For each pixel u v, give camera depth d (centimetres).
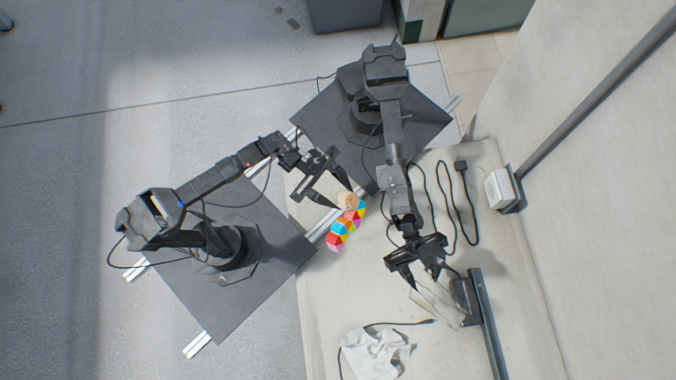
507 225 128.8
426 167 135.9
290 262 123.4
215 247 107.7
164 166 232.2
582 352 105.1
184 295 121.1
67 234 220.9
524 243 126.8
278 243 125.4
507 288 122.6
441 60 249.5
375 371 114.9
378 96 93.7
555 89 99.6
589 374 103.3
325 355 118.1
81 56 258.7
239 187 131.7
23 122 244.4
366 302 122.5
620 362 90.4
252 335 201.3
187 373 196.5
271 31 260.3
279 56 253.9
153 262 124.6
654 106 70.8
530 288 122.3
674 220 70.2
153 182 229.2
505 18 246.5
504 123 130.2
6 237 221.3
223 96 245.9
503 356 116.5
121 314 206.4
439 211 130.9
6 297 210.8
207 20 264.8
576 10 87.3
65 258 216.6
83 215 224.1
